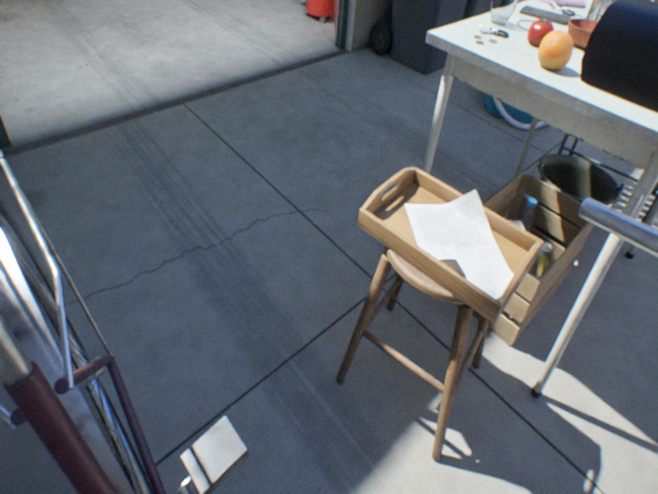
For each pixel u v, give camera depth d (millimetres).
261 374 1299
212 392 1245
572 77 1024
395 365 1361
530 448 1210
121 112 2313
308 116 2458
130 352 1312
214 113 2391
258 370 1308
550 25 1128
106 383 1236
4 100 2290
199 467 670
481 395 1313
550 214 1702
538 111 1063
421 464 1153
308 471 1116
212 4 3732
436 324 1490
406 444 1188
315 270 1620
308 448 1157
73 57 2739
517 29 1257
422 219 1108
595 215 209
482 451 1192
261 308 1474
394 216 1108
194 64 2826
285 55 3064
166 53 2912
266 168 2060
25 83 2442
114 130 2181
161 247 1634
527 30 1251
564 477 1163
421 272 989
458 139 2423
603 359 1447
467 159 2279
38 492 1033
